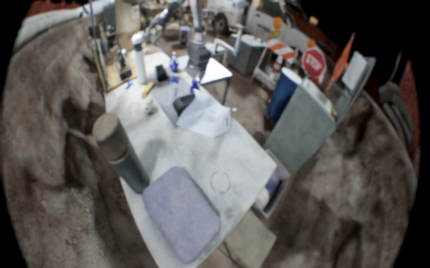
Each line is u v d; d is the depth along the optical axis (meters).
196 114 0.621
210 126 0.598
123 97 0.623
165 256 0.289
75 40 1.015
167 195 0.310
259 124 1.824
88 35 1.862
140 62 0.608
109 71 0.747
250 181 0.476
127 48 1.097
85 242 0.339
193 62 1.110
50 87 0.418
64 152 0.484
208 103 0.665
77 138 0.707
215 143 0.550
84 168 0.634
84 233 0.366
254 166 0.517
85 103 1.021
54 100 0.489
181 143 0.521
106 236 0.510
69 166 0.486
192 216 0.293
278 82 1.635
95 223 0.485
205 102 0.632
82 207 0.451
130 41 1.072
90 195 0.568
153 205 0.288
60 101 0.588
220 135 0.579
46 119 0.342
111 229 0.586
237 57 2.423
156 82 0.732
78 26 1.105
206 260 0.826
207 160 0.498
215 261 0.829
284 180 1.153
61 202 0.306
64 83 0.669
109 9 2.046
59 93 0.576
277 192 1.094
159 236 0.319
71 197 0.398
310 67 1.624
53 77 0.459
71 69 0.821
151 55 0.982
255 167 0.515
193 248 0.249
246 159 0.530
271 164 0.536
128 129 0.511
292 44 2.901
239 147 0.560
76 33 1.026
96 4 3.473
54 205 0.247
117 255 0.489
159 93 0.673
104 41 0.622
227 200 0.422
